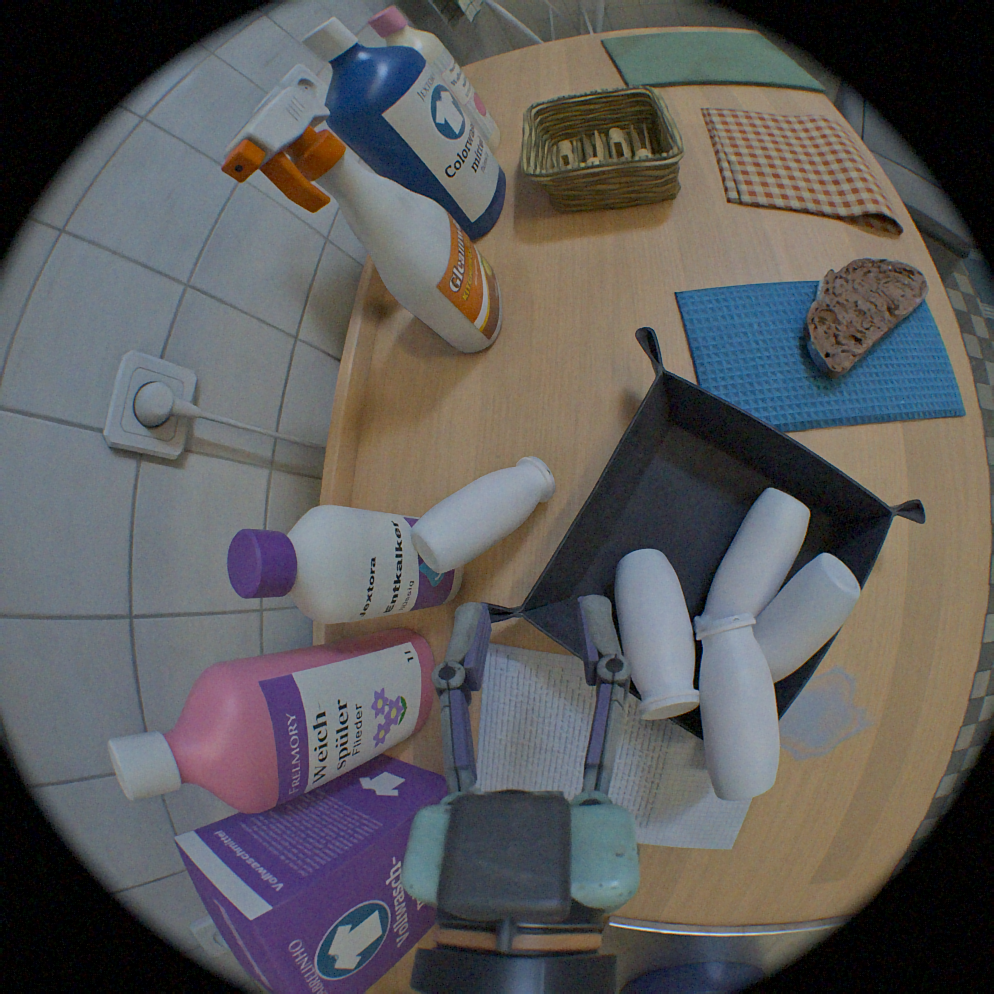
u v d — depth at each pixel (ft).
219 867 0.440
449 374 1.184
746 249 0.837
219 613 1.056
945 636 0.510
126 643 0.742
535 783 0.930
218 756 0.480
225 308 1.001
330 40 0.449
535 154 0.959
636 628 0.698
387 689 0.884
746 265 0.837
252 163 0.378
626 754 0.847
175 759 0.428
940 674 0.496
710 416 0.767
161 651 0.847
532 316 1.091
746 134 0.806
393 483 1.224
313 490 1.441
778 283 0.794
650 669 0.642
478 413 1.127
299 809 0.744
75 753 0.494
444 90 0.750
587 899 0.176
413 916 0.747
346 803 0.820
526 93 1.246
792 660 0.562
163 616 0.869
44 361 0.489
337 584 0.667
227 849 0.506
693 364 0.892
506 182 1.201
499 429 1.094
